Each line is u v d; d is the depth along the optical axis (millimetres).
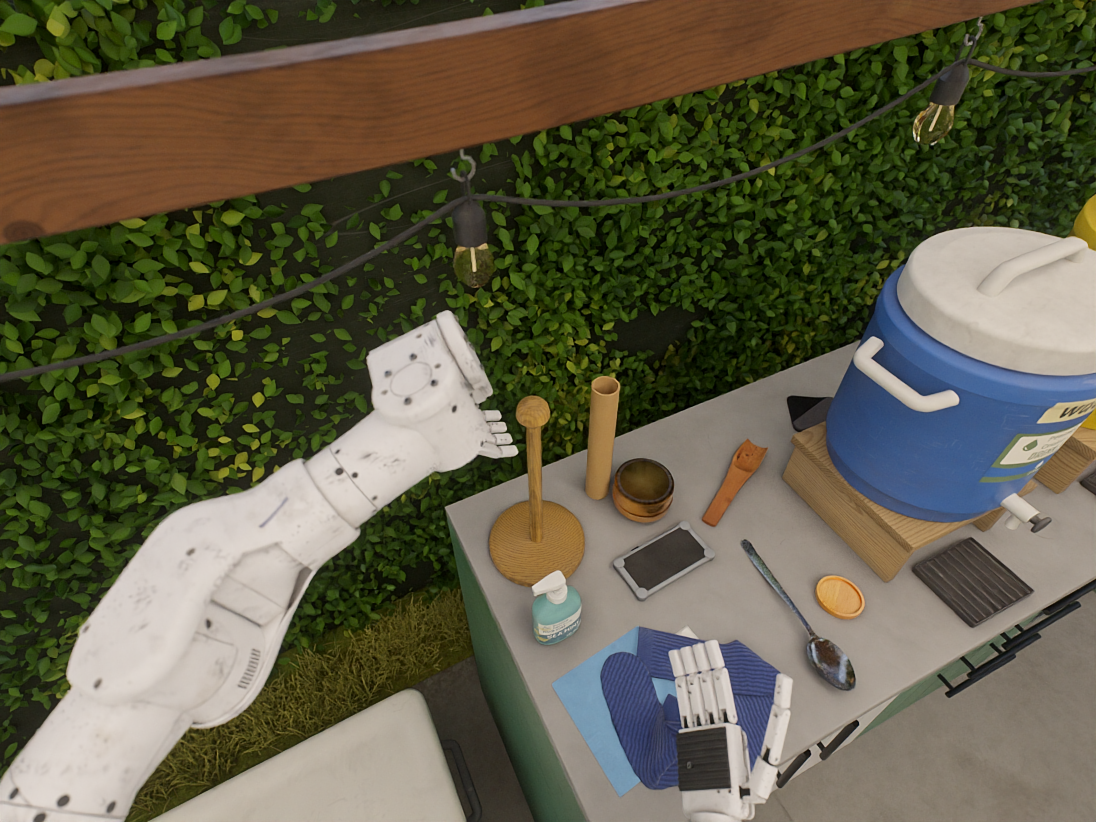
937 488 942
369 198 1120
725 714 743
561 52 570
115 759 485
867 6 690
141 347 589
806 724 934
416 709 1427
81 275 968
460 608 1953
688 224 1471
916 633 1023
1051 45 1632
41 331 1022
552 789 1102
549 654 1004
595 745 916
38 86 454
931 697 1821
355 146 542
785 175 1514
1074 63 1780
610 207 1319
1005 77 1646
